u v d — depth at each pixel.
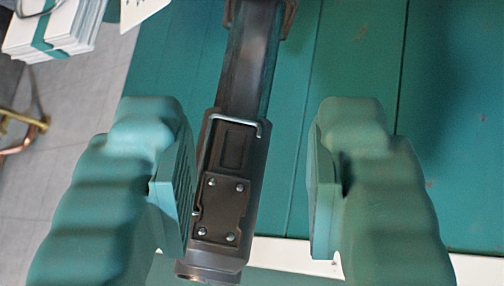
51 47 0.567
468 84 0.532
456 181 0.506
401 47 0.614
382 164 0.164
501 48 0.520
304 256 0.602
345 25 0.697
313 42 0.733
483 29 0.542
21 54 0.611
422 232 0.142
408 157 0.167
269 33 0.285
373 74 0.630
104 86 1.260
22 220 1.349
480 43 0.539
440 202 0.510
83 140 1.240
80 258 0.135
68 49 0.573
